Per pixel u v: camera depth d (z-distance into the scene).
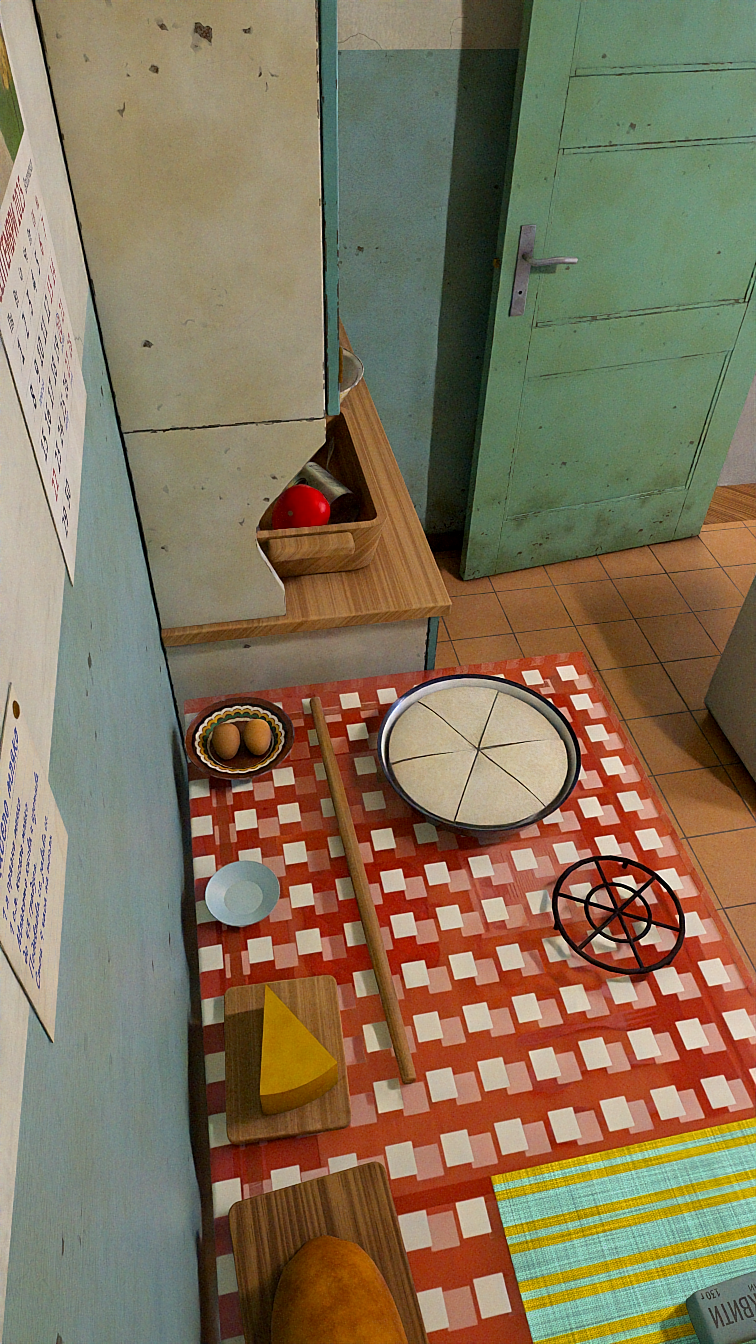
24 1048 0.400
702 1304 0.856
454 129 2.116
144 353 1.085
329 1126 0.985
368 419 1.881
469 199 2.235
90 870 0.604
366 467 1.555
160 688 1.295
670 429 2.729
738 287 2.452
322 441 1.219
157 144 0.933
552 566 2.967
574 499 2.801
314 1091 0.986
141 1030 0.738
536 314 2.302
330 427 1.713
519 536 2.825
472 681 1.455
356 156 2.115
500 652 2.662
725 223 2.303
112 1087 0.588
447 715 1.395
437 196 2.215
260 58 0.898
